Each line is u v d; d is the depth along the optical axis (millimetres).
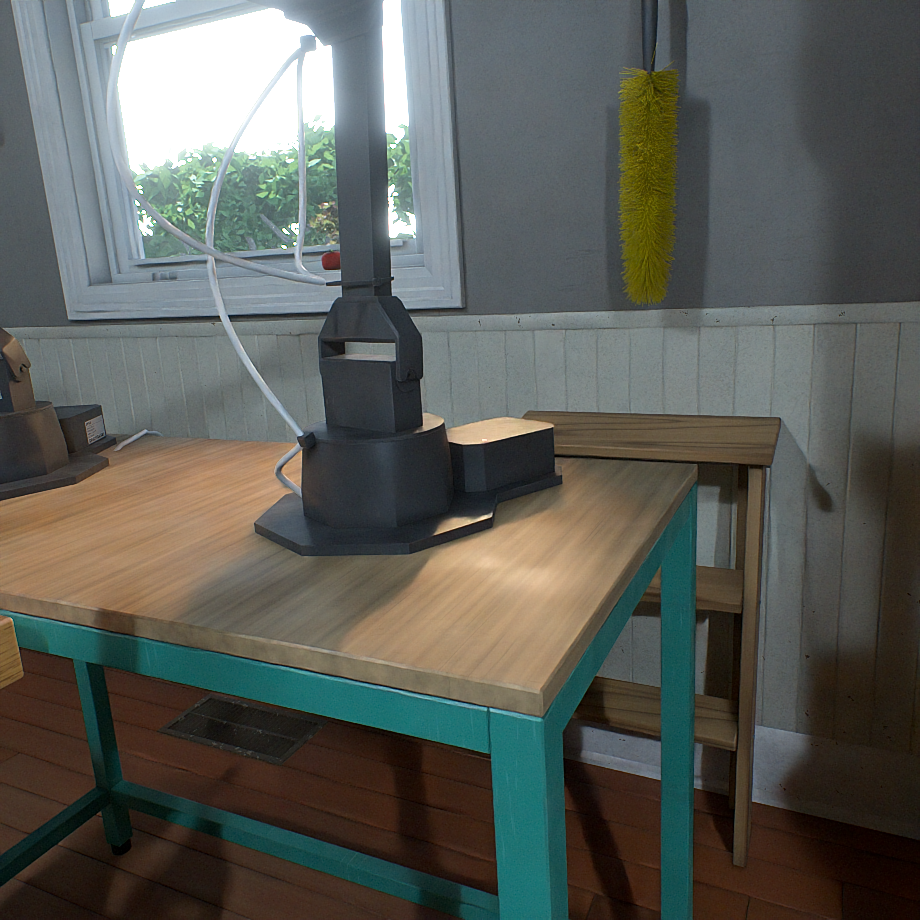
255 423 1742
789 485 1284
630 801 1435
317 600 532
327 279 1560
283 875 1309
